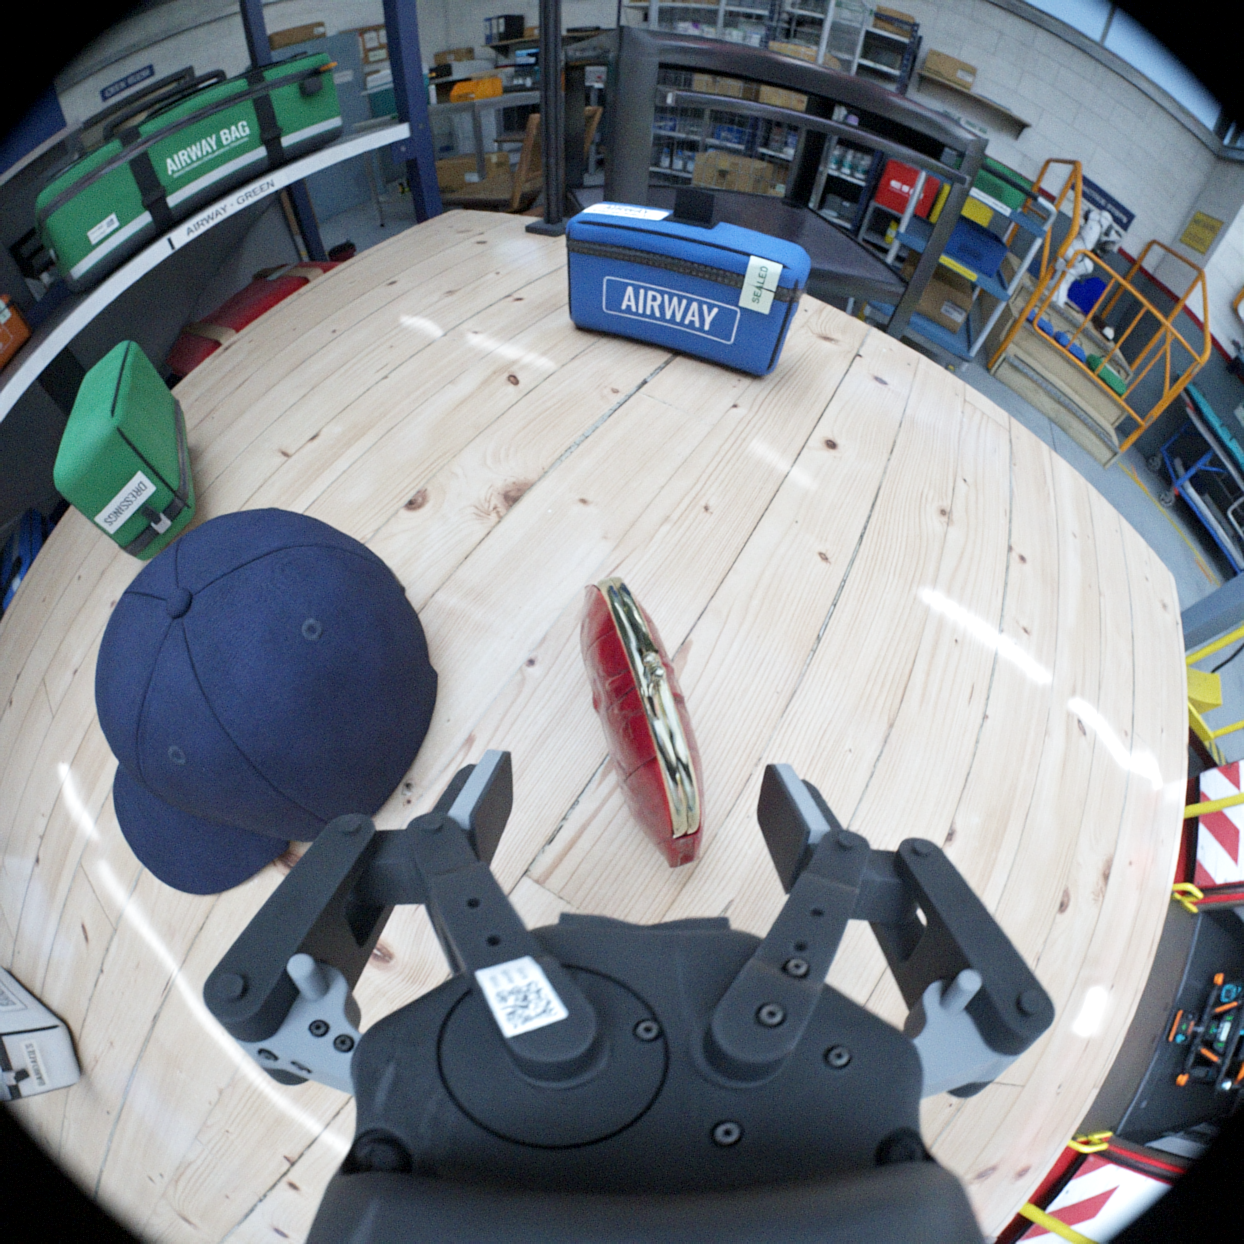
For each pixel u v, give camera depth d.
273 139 0.283
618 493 0.300
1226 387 0.932
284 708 0.141
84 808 0.172
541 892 0.201
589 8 1.495
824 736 0.240
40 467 0.428
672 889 0.205
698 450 0.321
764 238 0.271
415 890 0.086
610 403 0.338
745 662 0.256
